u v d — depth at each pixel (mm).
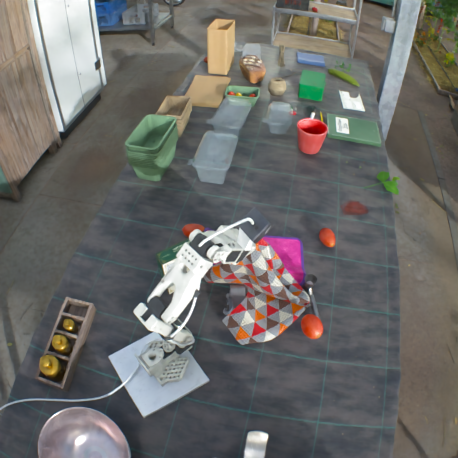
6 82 1802
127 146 1086
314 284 902
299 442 684
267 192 1169
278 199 1150
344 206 1137
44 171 2406
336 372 791
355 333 857
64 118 2525
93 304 862
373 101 1586
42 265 1887
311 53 1924
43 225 2078
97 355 804
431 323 1692
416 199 2288
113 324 861
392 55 1609
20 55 1848
